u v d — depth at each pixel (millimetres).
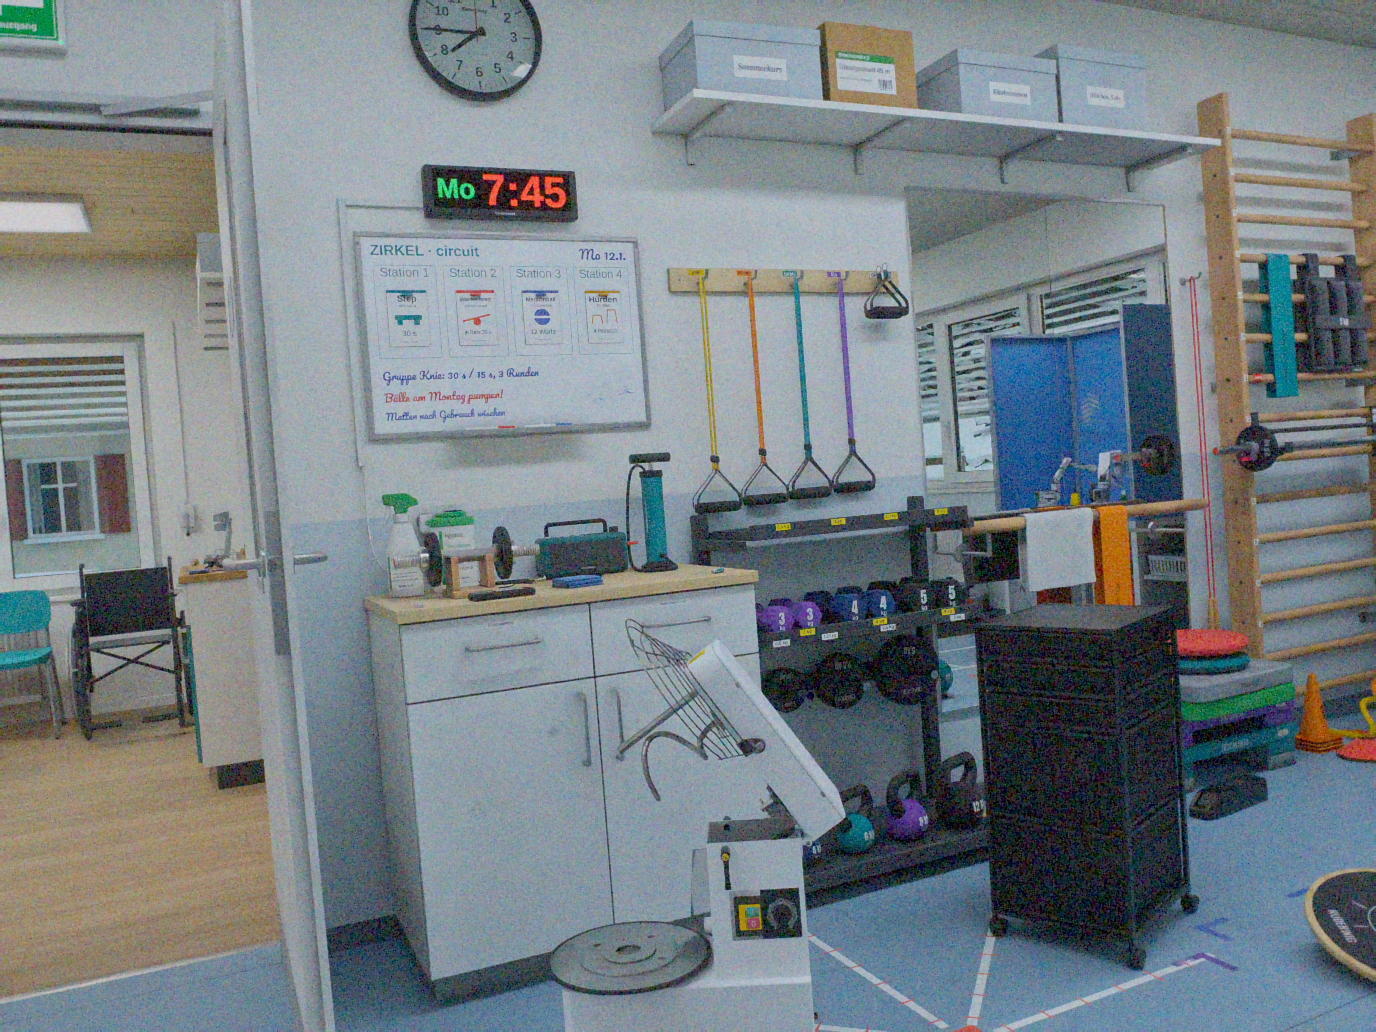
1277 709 3681
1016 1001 2254
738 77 2964
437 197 2846
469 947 2413
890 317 3422
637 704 2583
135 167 4895
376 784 2818
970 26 3630
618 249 3093
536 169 2960
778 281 3298
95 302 6526
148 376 6645
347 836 2787
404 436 2841
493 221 2957
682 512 3181
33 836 3984
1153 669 2522
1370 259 4300
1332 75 4398
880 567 3462
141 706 6608
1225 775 3674
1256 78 4207
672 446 3170
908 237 3517
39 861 3677
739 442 3260
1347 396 4412
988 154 3619
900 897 2856
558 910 2498
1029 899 2505
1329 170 4381
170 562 6238
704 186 3219
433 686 2386
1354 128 4323
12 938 2989
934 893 2865
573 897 2514
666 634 2615
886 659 3313
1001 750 2529
